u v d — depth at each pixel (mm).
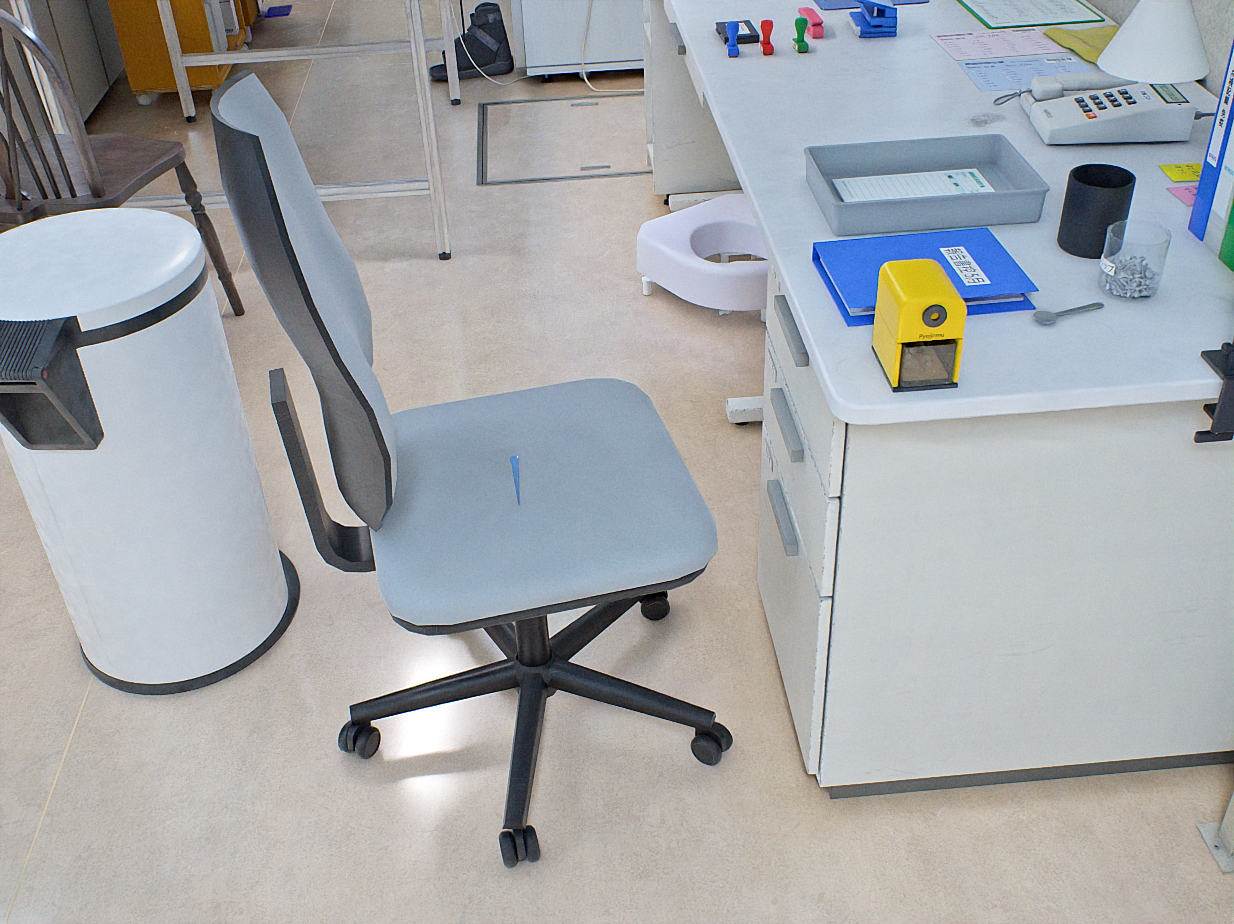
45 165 2508
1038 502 1520
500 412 1850
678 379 2763
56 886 1752
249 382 2823
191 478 1870
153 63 4216
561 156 3818
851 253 1583
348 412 1406
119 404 1749
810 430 1564
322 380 1392
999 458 1477
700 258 2930
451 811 1831
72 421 1688
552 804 1834
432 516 1654
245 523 1998
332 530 1718
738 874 1725
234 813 1843
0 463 2600
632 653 2080
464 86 4362
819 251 1591
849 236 1681
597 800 1837
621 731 1943
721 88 2162
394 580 1567
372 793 1864
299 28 4988
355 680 2054
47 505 1854
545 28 4203
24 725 2001
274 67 4608
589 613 2023
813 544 1602
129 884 1750
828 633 1622
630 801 1833
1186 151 1867
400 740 1946
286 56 4079
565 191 3606
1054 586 1602
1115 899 1671
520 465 1732
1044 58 2220
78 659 2119
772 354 1793
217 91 1393
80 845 1807
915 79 2161
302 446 1608
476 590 1545
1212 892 1674
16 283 1712
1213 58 2083
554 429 1802
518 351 2888
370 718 1893
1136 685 1719
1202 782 1822
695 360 2826
